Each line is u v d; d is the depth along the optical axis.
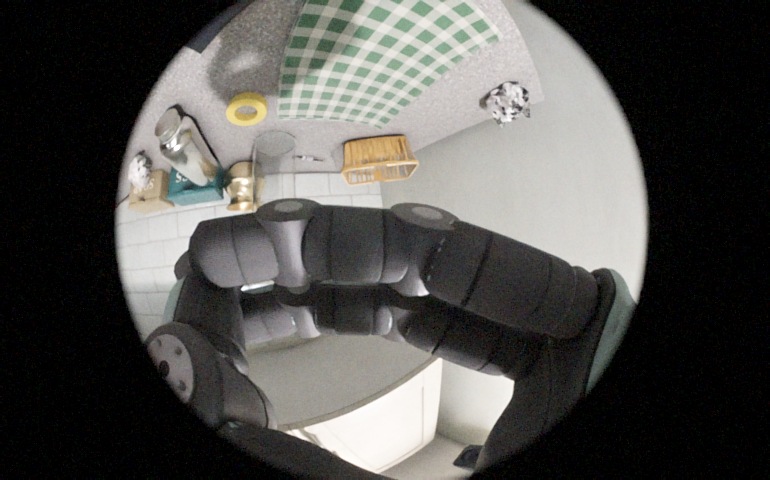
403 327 0.060
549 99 0.178
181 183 0.196
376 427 0.226
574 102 0.127
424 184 0.517
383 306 0.059
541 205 0.259
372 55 0.140
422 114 0.298
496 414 0.259
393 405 0.254
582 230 0.180
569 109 0.146
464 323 0.050
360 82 0.189
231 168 0.305
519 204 0.301
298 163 0.445
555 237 0.236
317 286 0.061
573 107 0.135
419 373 0.305
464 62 0.149
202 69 0.057
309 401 0.216
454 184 0.434
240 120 0.177
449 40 0.110
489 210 0.364
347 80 0.180
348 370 0.338
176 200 0.202
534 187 0.267
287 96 0.178
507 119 0.212
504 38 0.083
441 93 0.229
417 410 0.306
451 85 0.205
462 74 0.175
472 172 0.387
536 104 0.209
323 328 0.054
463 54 0.128
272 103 0.187
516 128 0.270
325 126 0.298
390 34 0.108
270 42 0.082
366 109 0.259
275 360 0.345
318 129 0.303
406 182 0.576
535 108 0.215
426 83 0.196
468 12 0.059
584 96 0.096
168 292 0.202
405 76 0.184
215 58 0.057
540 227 0.265
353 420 0.196
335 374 0.321
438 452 0.300
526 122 0.246
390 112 0.272
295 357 0.377
